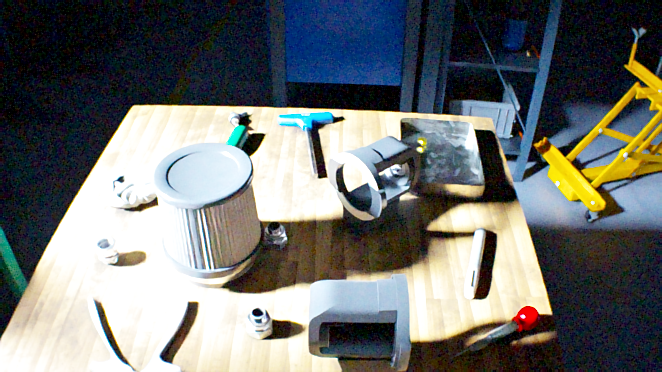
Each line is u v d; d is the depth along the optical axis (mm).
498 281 752
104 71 3182
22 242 2004
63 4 3265
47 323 673
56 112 2704
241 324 692
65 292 720
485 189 915
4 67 2502
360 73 2149
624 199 2261
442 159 979
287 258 786
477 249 780
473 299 726
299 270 768
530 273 762
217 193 651
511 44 2111
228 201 649
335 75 2161
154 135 1037
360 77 2160
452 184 877
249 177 674
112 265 766
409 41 1988
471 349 652
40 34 2682
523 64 2037
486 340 655
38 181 2321
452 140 1028
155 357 631
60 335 660
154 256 783
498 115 2268
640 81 3249
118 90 2989
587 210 2116
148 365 621
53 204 2195
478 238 798
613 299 1806
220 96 2914
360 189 833
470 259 773
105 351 646
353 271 768
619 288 1846
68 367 621
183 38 3557
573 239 2061
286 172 946
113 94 2953
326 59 2120
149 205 873
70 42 3445
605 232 2091
